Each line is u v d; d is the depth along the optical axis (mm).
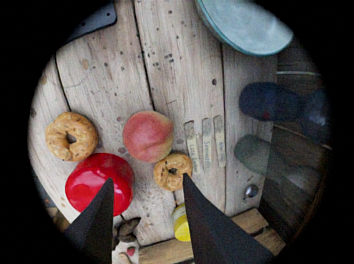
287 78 289
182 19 195
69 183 190
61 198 255
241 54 238
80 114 211
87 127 199
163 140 186
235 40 207
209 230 62
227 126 289
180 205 339
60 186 246
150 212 328
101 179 197
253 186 373
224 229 61
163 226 360
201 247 72
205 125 272
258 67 256
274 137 376
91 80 197
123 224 305
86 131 198
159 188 306
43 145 210
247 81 262
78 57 180
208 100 257
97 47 182
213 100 259
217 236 58
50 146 191
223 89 264
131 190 229
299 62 246
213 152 305
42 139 206
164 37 200
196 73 233
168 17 190
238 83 259
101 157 227
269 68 262
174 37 203
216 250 55
